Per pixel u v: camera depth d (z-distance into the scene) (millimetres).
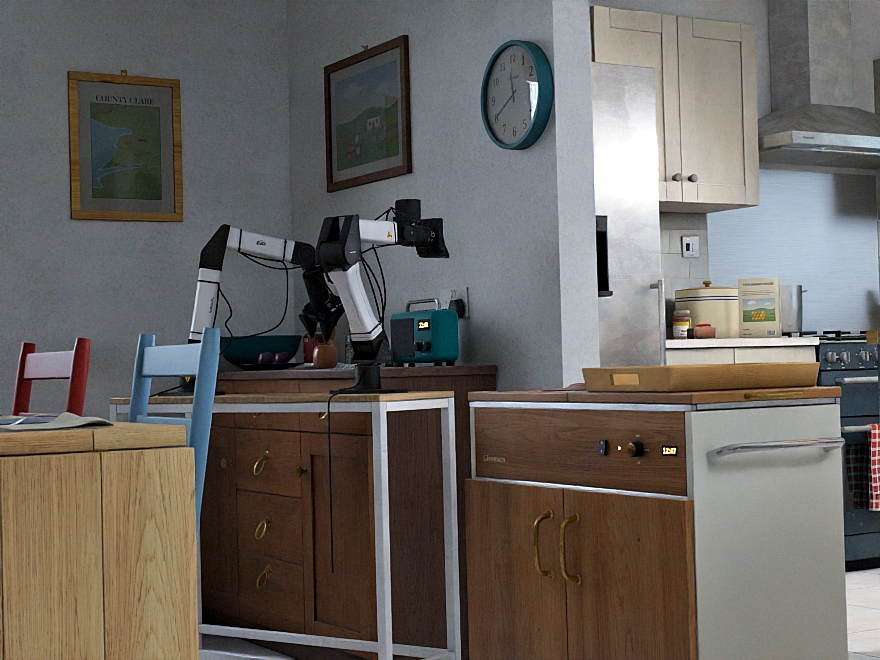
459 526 4077
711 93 5882
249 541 4603
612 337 5113
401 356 4265
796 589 2942
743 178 5953
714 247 6285
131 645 2280
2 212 4779
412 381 4017
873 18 6815
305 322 4200
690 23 5829
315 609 4229
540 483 3247
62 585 2229
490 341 4205
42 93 4857
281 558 4406
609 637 3012
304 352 4909
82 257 4907
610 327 5110
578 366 3938
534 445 3265
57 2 4892
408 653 3820
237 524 4680
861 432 5825
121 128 4979
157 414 5020
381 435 3518
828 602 2985
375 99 4743
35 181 4836
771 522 2915
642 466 2947
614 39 5646
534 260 4016
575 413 3135
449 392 3753
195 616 2333
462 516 4083
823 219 6611
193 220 5108
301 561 4291
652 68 5240
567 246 3932
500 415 3378
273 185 5264
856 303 6697
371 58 4764
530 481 3281
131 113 4999
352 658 4081
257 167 5235
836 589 2997
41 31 4862
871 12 6809
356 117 4854
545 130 3966
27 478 2207
